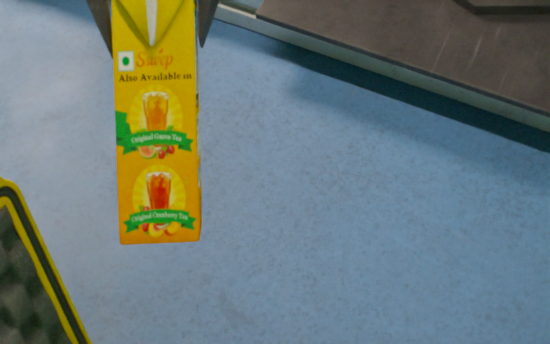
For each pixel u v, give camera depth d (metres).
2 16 0.994
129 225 0.467
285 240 0.798
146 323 0.752
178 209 0.468
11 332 0.576
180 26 0.460
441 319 0.744
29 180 0.850
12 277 0.577
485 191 0.823
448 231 0.797
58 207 0.829
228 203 0.825
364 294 0.762
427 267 0.775
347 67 0.925
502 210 0.809
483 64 0.849
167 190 0.467
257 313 0.754
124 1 0.455
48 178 0.851
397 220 0.807
